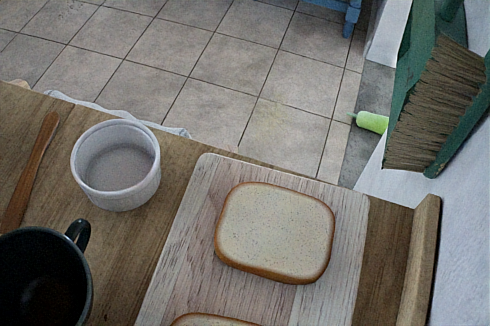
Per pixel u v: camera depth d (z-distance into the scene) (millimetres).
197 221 414
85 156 439
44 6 1955
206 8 1981
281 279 369
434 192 457
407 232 439
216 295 375
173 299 370
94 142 445
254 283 383
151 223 429
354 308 391
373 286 404
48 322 356
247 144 1560
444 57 337
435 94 367
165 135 490
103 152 465
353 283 387
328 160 1543
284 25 1943
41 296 369
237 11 1980
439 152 426
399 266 417
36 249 362
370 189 850
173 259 391
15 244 349
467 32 479
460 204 371
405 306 374
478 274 289
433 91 364
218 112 1634
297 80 1752
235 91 1698
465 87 348
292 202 402
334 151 1566
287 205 400
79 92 1653
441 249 383
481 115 362
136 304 382
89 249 409
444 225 396
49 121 485
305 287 383
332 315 369
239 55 1813
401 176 632
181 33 1872
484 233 302
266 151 1548
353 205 434
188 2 2001
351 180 1501
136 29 1875
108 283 391
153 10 1955
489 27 403
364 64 1836
